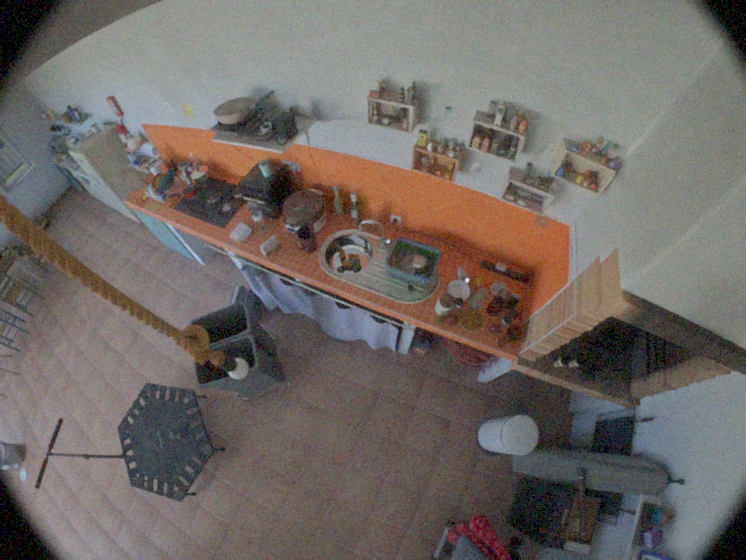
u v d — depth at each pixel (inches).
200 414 85.05
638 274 32.74
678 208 27.22
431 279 75.97
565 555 56.31
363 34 45.18
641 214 35.18
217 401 96.74
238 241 86.99
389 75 51.34
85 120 100.11
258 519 76.22
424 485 83.87
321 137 72.94
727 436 30.43
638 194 36.94
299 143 77.24
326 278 81.78
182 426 82.25
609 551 43.44
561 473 65.33
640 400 61.90
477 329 72.52
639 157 38.22
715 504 25.71
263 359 79.81
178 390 88.37
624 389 63.97
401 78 51.03
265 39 51.35
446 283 81.01
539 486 68.43
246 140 63.91
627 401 62.13
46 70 79.27
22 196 128.38
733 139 18.24
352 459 88.52
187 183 104.90
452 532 66.29
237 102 66.20
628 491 46.31
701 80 23.28
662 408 52.29
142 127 97.34
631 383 64.54
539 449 78.35
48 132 129.16
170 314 114.30
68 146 133.57
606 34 28.32
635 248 34.78
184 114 82.51
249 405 96.76
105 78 75.85
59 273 125.72
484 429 87.39
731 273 23.93
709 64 21.38
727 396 34.20
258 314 113.45
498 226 74.19
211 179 101.49
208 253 127.70
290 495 81.44
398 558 70.96
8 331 96.30
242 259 93.02
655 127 34.40
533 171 56.38
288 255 85.75
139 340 107.36
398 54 46.72
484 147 52.48
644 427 55.80
